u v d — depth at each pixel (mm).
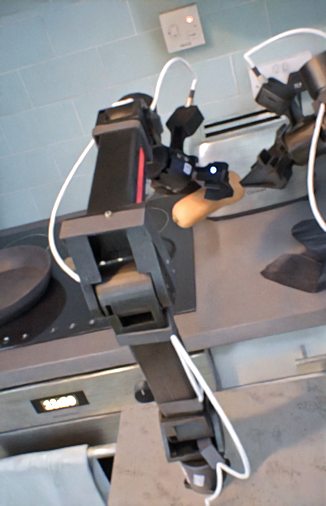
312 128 759
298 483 752
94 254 590
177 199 1420
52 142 1435
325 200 1229
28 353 1054
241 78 1340
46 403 1064
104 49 1311
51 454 1067
